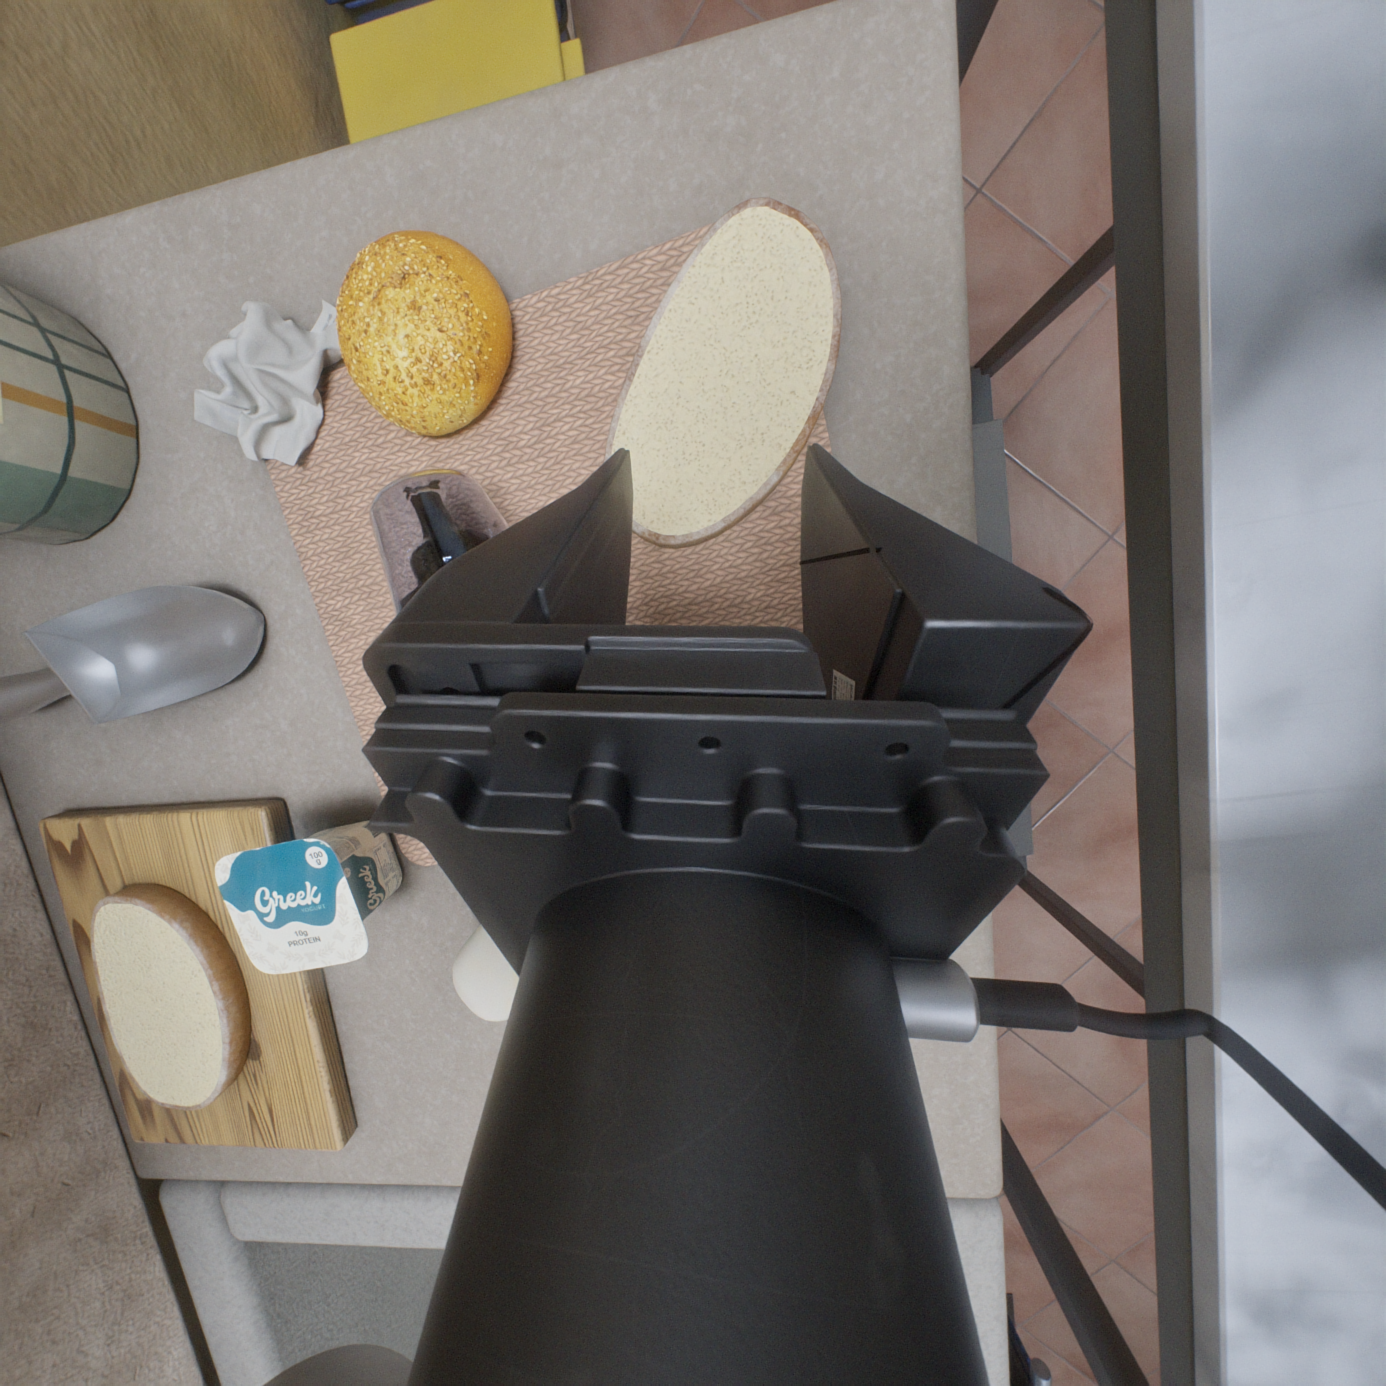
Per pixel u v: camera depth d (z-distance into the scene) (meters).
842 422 0.214
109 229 0.238
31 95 0.364
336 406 0.234
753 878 0.062
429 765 0.060
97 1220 0.316
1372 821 0.180
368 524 0.242
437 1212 0.312
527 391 0.223
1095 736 1.016
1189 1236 0.233
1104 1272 1.208
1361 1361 0.214
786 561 0.222
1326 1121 0.059
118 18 0.429
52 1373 0.290
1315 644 0.173
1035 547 0.973
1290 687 0.176
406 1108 0.302
